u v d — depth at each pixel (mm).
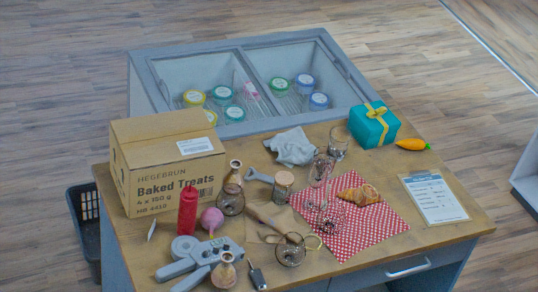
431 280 2732
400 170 2523
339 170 2477
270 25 4757
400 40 4848
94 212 3352
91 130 3760
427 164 2567
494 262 3483
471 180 3899
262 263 2128
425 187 2469
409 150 2611
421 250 2283
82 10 4561
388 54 4702
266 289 2061
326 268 2149
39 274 3061
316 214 2306
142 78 2761
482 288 3352
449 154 4036
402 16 5085
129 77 2937
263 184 2373
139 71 2790
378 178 2476
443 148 4067
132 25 4522
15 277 3035
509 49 4953
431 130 4173
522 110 4446
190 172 2147
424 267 2353
